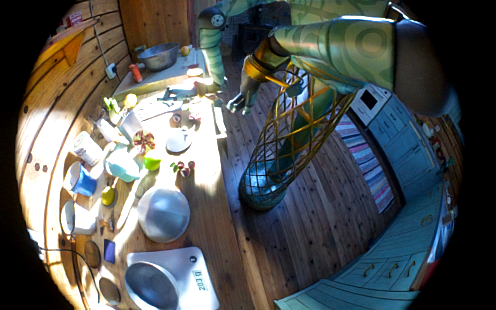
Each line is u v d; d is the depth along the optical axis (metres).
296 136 0.654
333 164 1.417
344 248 0.925
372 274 0.411
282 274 0.836
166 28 0.694
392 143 1.300
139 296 0.157
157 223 0.268
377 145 1.637
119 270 0.213
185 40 0.838
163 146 0.447
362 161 1.475
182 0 0.538
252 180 1.067
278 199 1.006
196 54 0.844
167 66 0.661
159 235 0.272
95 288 0.134
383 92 1.267
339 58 0.075
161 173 0.394
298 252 0.935
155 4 0.485
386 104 1.268
